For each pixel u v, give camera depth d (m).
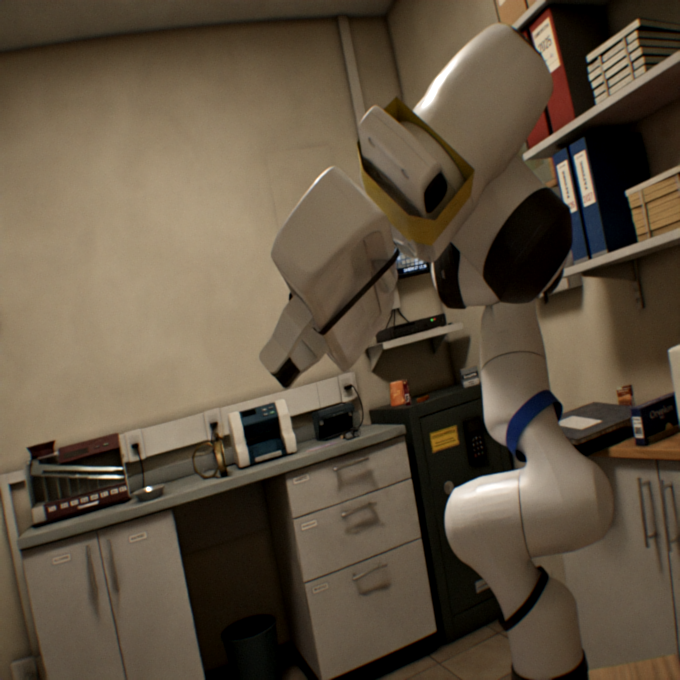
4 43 2.710
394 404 3.055
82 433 2.767
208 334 3.011
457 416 2.877
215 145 3.105
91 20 2.786
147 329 2.912
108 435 2.664
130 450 2.781
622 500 1.725
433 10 3.034
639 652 1.715
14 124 2.767
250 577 2.973
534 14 1.948
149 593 2.297
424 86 3.250
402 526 2.680
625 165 1.888
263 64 3.233
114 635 2.235
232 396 3.025
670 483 1.531
